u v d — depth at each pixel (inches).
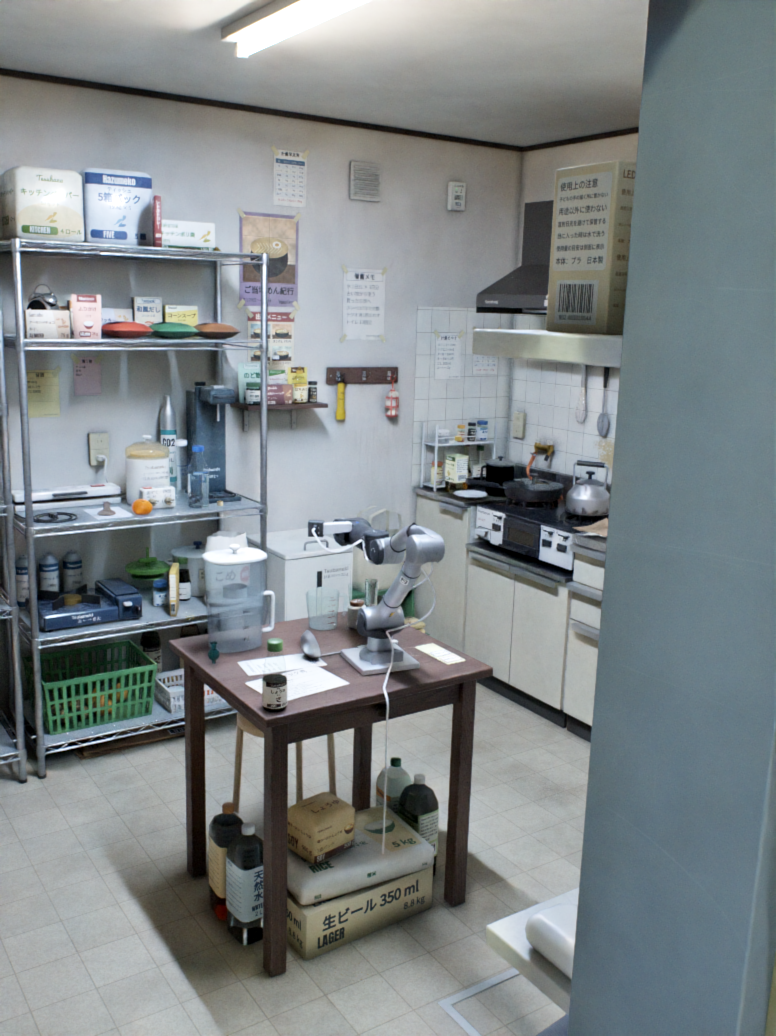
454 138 167.08
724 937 19.53
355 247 161.06
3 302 132.67
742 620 18.48
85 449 142.74
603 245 25.56
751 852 18.80
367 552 98.24
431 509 174.15
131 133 137.73
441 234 169.94
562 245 26.88
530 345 25.63
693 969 20.29
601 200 25.48
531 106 140.56
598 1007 22.85
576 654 146.22
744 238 17.69
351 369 164.48
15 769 133.15
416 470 176.66
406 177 163.86
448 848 104.95
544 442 178.31
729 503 18.49
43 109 130.78
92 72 127.70
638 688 20.87
